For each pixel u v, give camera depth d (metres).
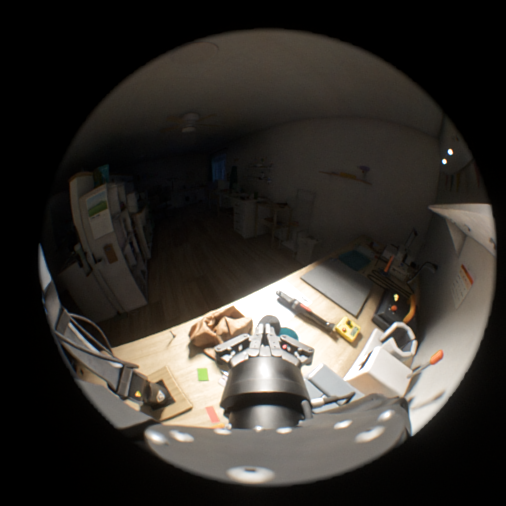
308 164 1.961
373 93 0.364
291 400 0.066
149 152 2.601
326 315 0.494
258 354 0.136
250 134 2.707
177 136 2.093
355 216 1.684
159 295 1.505
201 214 4.383
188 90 0.564
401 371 0.162
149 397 0.121
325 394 0.168
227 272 2.051
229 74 0.460
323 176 1.850
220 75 0.450
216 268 2.105
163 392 0.176
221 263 2.221
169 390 0.202
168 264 2.061
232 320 0.398
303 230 2.295
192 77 0.358
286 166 2.317
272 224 2.652
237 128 2.285
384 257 0.929
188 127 1.300
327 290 0.593
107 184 0.574
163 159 4.129
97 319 0.772
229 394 0.067
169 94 0.493
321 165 1.797
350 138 1.258
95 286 0.733
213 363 0.319
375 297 0.568
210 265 2.153
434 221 0.686
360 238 1.201
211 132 2.370
